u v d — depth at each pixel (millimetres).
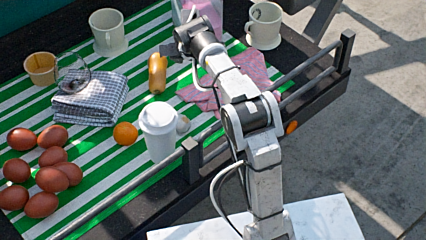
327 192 2061
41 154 1459
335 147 2188
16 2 1784
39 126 1585
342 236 1323
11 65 1738
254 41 1777
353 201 2037
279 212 1108
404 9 2695
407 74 2430
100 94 1569
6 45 1793
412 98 2344
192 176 1440
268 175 1047
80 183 1465
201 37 1153
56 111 1593
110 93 1568
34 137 1504
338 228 1336
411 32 2594
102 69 1724
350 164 2138
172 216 1479
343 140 2210
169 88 1673
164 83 1638
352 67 2460
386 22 2640
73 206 1422
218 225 1343
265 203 1083
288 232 1151
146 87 1676
